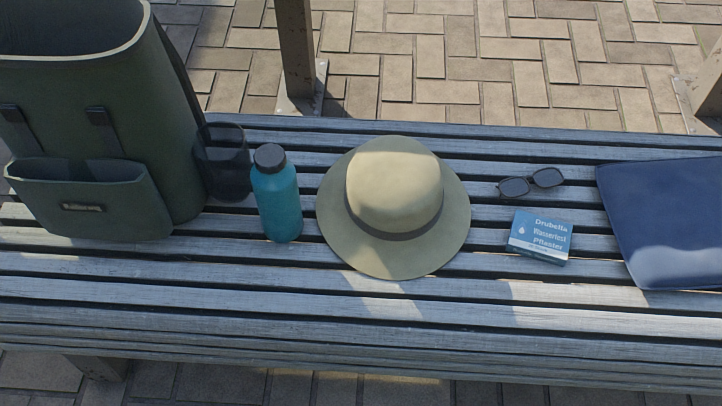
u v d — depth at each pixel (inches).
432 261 40.73
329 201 43.26
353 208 40.65
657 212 41.56
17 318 40.69
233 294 39.99
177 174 38.13
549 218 42.05
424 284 40.28
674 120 71.91
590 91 74.71
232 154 42.83
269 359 43.40
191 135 38.60
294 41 66.64
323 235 41.97
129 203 36.08
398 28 81.52
